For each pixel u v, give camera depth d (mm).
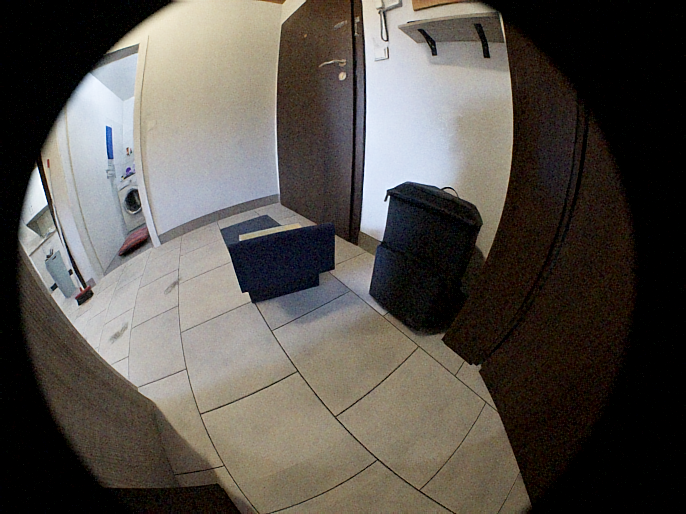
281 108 1029
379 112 572
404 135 554
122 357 372
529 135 119
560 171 91
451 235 403
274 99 1084
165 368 419
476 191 437
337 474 250
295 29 417
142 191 821
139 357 411
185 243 1132
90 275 622
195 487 100
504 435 199
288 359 525
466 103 283
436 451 259
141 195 830
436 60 229
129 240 1060
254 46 567
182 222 1222
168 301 675
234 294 738
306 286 762
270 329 613
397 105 492
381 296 629
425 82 336
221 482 175
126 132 945
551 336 169
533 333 232
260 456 276
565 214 121
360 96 570
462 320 461
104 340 382
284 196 1508
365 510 146
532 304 261
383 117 574
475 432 262
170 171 932
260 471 238
